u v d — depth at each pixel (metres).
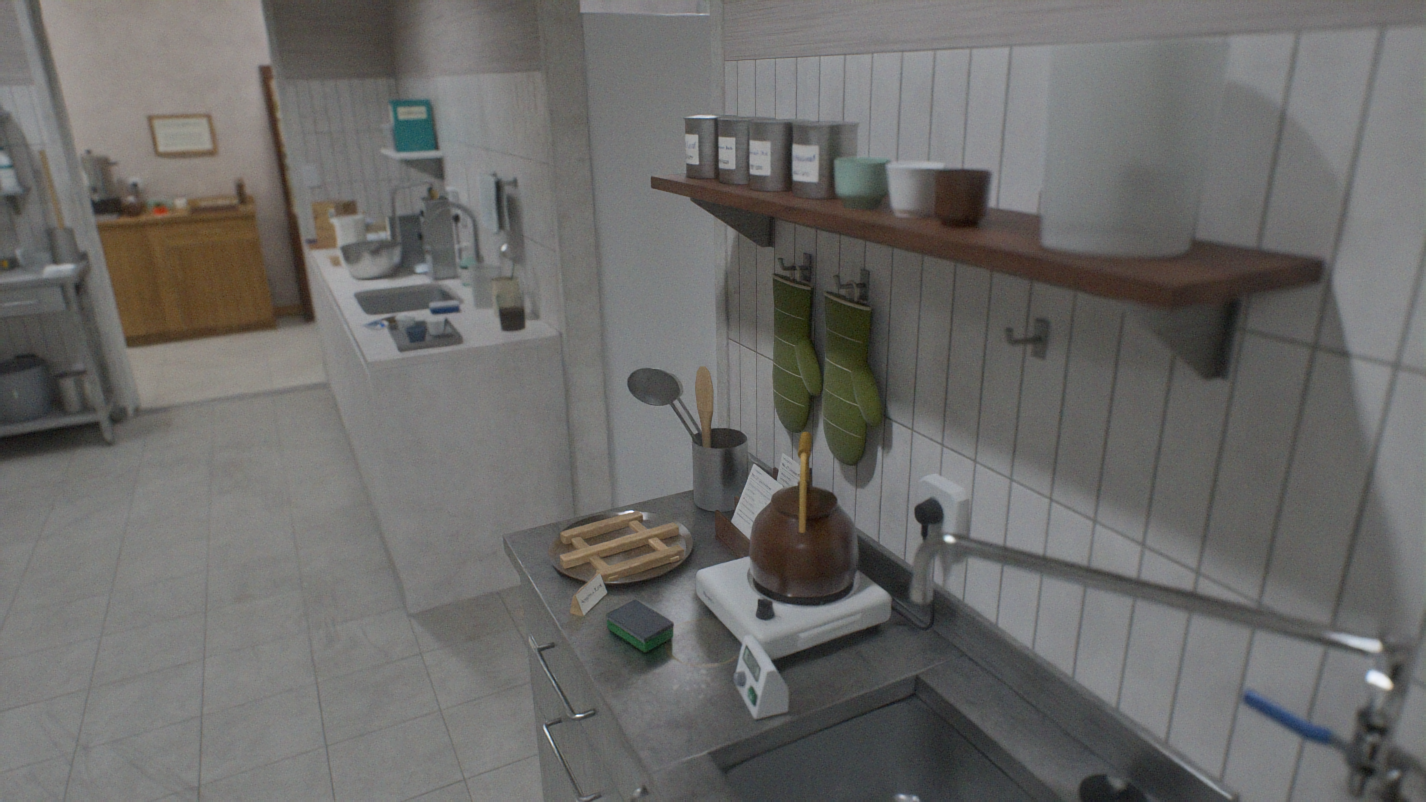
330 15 4.704
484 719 2.483
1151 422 0.981
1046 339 1.090
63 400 4.368
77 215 4.457
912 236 0.978
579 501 3.053
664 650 1.334
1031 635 1.207
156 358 5.868
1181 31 0.875
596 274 2.840
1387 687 0.735
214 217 6.088
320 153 4.872
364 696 2.587
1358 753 0.752
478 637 2.852
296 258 6.482
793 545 1.303
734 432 1.801
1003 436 1.190
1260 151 0.827
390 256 3.797
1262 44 0.809
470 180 3.728
